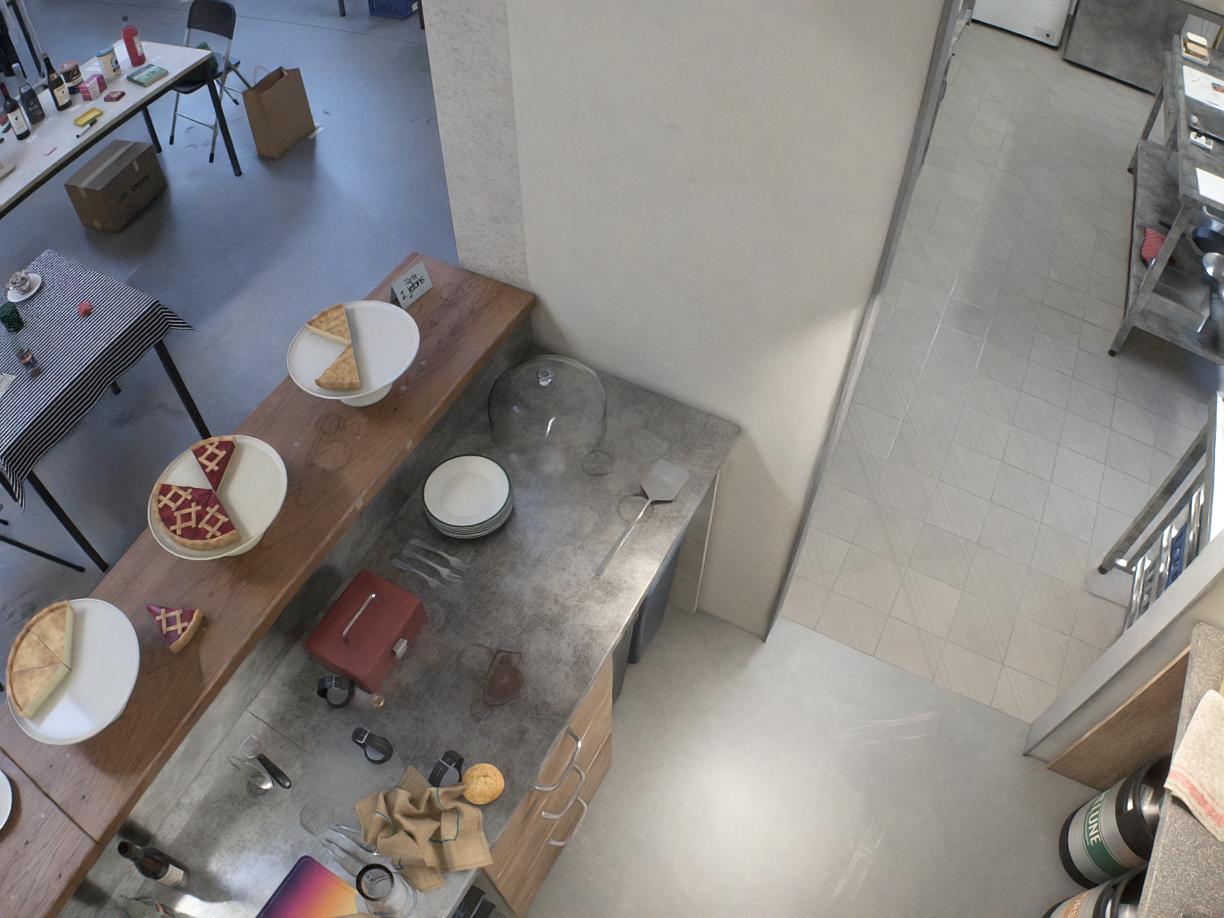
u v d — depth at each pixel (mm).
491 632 1677
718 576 2520
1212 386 3312
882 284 1546
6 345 2461
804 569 2810
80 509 2965
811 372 1756
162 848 1393
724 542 2374
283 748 1525
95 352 2421
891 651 2625
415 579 1749
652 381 2030
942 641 2640
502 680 1616
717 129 1442
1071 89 4891
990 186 4142
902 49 1169
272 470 1557
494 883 1621
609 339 1996
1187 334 3173
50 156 3186
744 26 1269
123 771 1305
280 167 4273
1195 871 1324
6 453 2202
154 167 4083
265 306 3608
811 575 2796
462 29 1531
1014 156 4334
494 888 1701
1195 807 1387
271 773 1475
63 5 6278
